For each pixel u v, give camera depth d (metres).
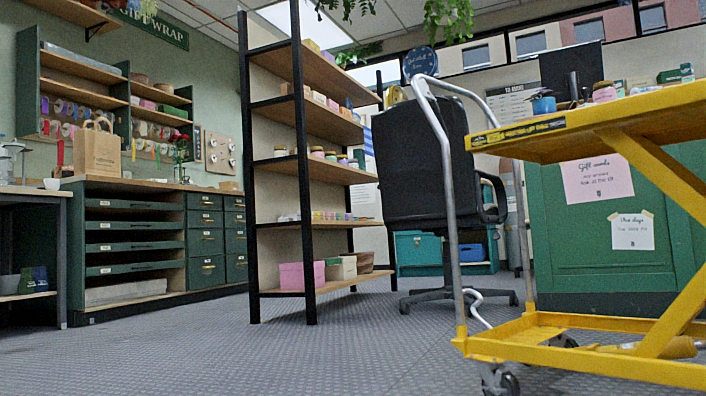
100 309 2.698
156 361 1.657
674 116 0.998
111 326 2.549
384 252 5.100
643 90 1.945
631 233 1.882
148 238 3.515
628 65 4.212
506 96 4.645
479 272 4.164
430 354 1.504
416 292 2.584
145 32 4.109
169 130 4.042
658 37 4.126
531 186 2.053
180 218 3.390
